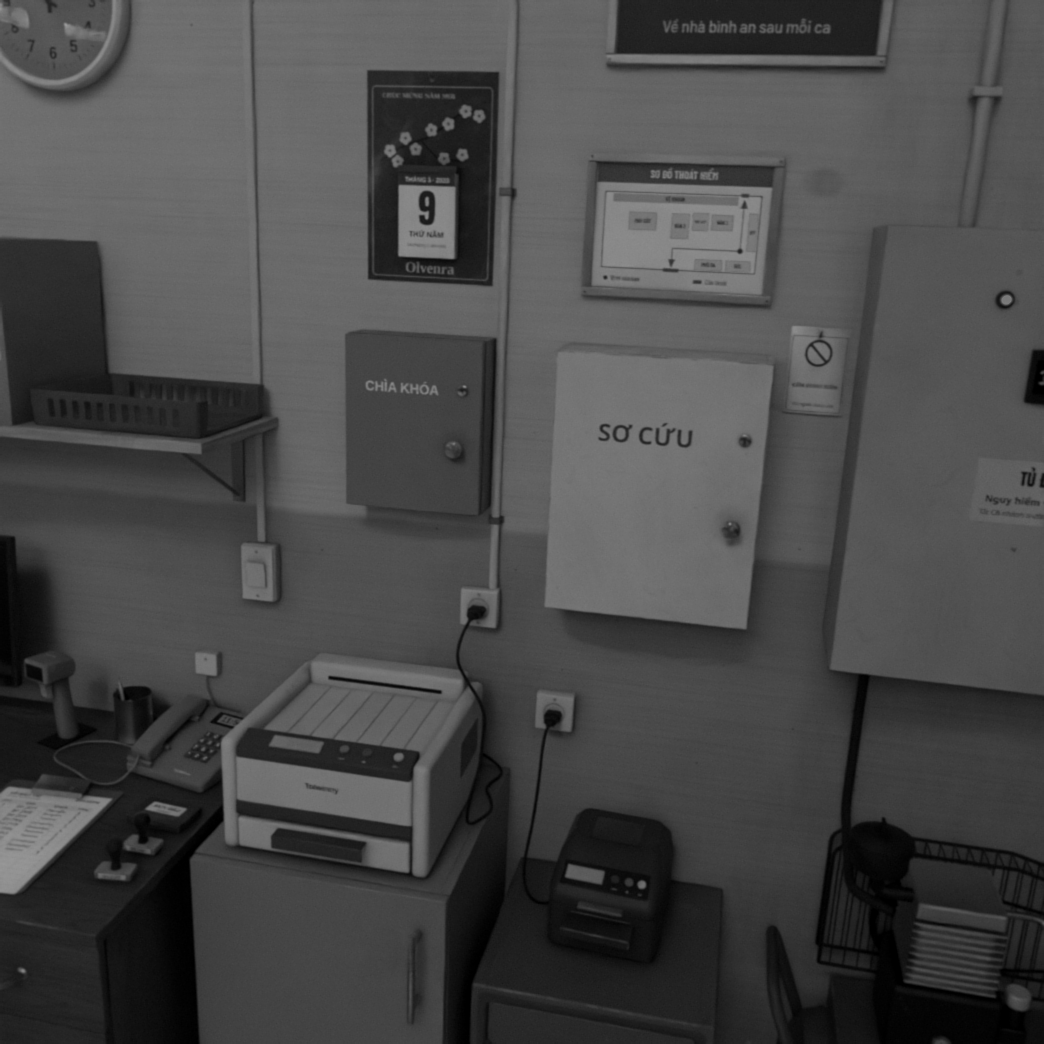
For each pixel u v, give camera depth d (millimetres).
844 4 1629
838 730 1946
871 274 1675
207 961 1808
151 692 2153
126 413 1954
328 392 1984
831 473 1827
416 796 1675
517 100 1775
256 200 1909
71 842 1781
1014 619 1640
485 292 1872
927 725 1908
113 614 2215
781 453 1836
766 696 1958
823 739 1957
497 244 1845
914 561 1649
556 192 1801
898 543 1647
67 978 1616
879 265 1581
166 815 1853
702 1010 1738
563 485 1774
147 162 1941
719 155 1731
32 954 1618
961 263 1524
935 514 1623
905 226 1526
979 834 1941
